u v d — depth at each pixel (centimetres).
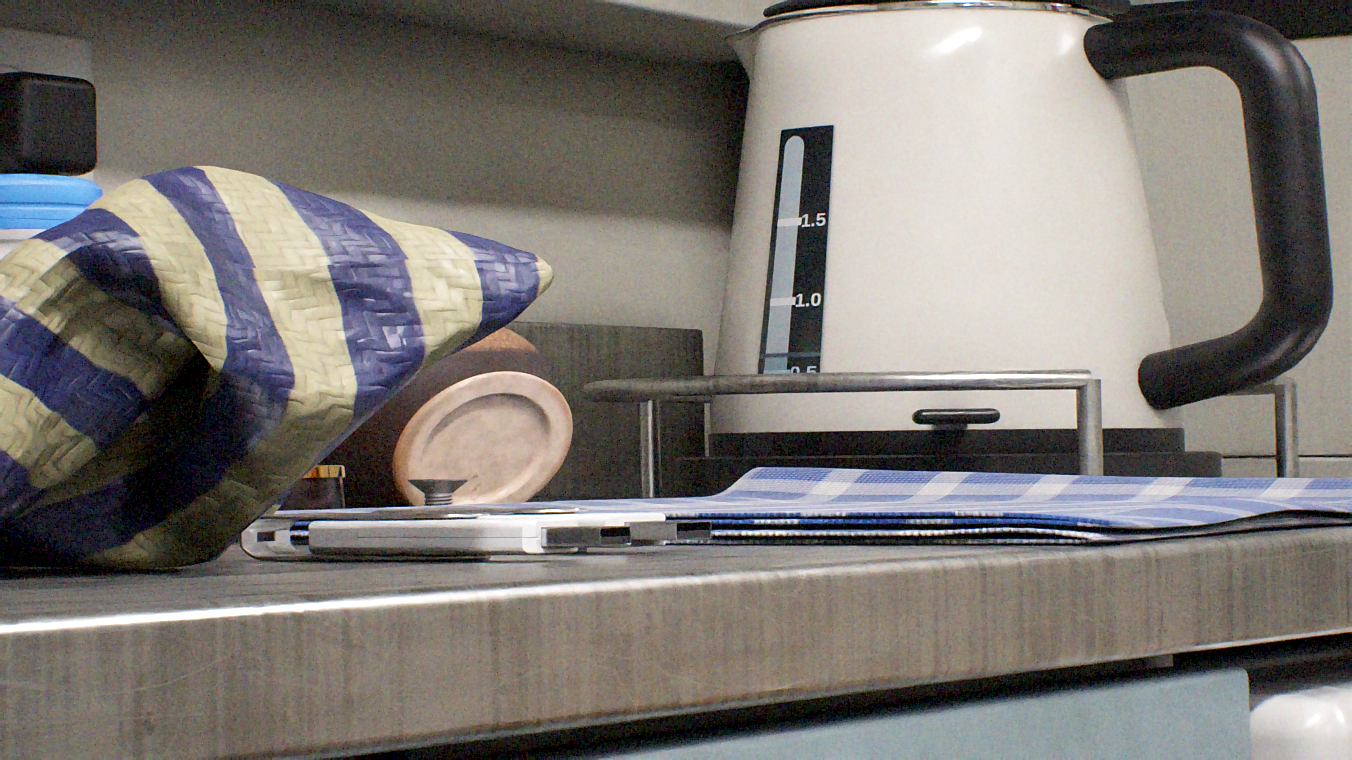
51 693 44.6
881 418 112.9
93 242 55.1
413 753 54.9
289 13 125.9
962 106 114.3
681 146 147.1
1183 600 72.6
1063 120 115.3
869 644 61.8
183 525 58.4
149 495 58.9
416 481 95.6
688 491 117.4
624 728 59.8
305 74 126.5
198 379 58.6
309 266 57.8
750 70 122.3
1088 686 70.5
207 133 121.9
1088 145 115.8
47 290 54.9
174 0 120.7
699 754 58.0
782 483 106.0
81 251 55.0
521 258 59.7
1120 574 70.2
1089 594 69.0
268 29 124.9
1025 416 112.8
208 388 56.4
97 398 56.3
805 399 114.2
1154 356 115.5
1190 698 73.9
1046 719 68.4
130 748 45.8
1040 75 115.2
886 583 62.4
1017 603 66.5
